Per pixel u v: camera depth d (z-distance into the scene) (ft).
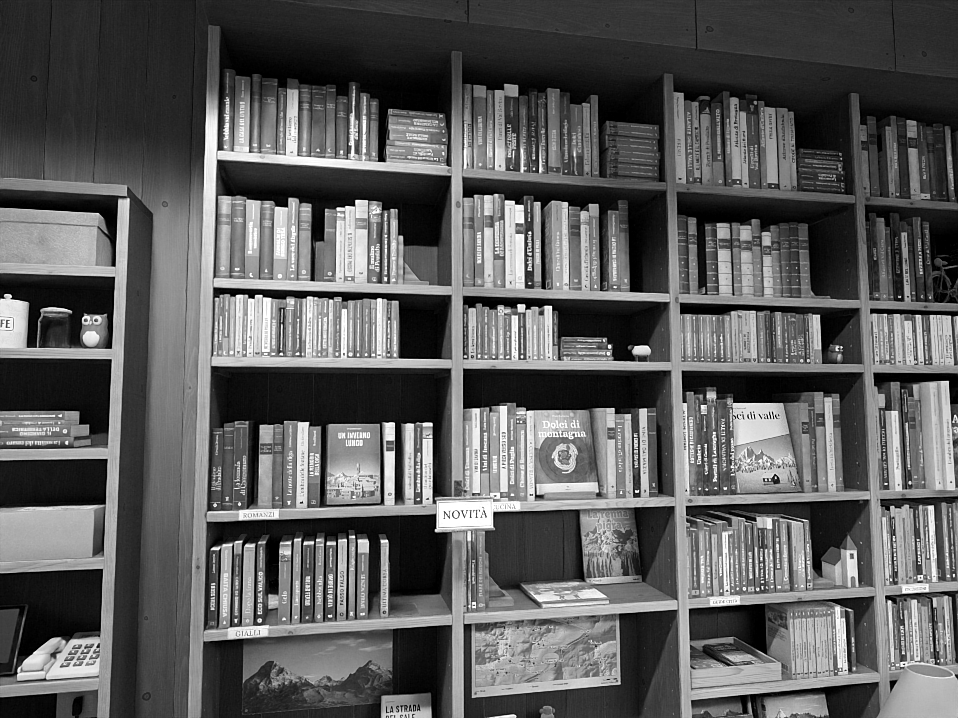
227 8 5.826
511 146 6.633
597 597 6.474
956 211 7.650
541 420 6.801
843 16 6.787
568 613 6.302
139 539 6.446
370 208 6.306
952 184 7.654
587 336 7.569
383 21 6.027
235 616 5.788
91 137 6.713
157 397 6.638
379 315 6.223
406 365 6.185
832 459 7.061
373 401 7.032
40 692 5.526
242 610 5.800
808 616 6.853
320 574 5.943
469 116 6.563
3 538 5.619
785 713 7.321
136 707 6.380
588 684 7.239
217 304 5.943
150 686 6.418
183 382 6.701
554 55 6.612
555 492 6.492
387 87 7.248
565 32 6.155
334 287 6.111
